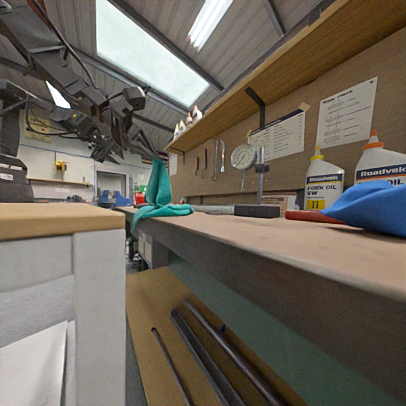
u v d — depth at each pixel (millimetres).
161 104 3885
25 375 497
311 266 67
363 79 468
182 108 4020
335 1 549
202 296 236
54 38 242
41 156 3747
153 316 806
